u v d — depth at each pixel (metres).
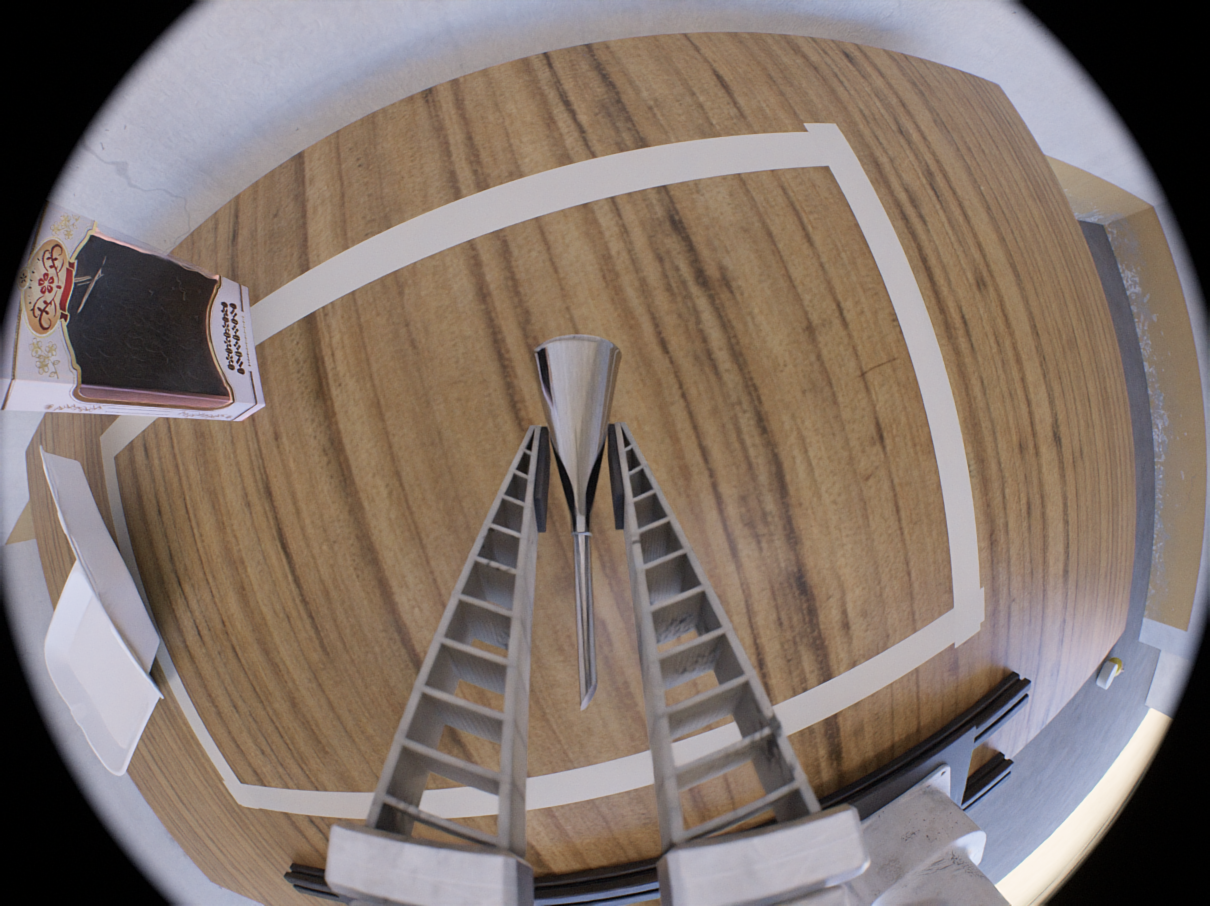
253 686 0.256
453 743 0.262
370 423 0.253
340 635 0.257
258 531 0.253
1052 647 0.279
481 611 0.078
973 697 0.275
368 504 0.255
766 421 0.259
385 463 0.254
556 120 0.248
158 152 0.199
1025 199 0.260
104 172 0.151
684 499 0.260
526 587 0.085
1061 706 0.286
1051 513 0.271
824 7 0.286
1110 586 0.282
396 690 0.259
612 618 0.261
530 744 0.263
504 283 0.252
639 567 0.085
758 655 0.265
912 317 0.259
